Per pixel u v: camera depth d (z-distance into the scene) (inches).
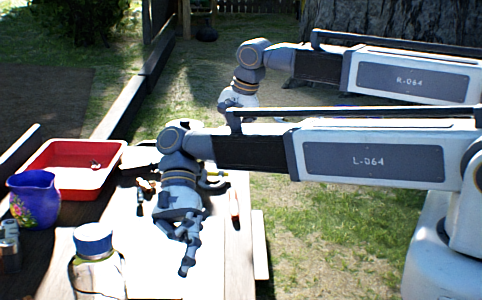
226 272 40.99
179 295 36.90
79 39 266.36
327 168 31.44
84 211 49.37
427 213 31.62
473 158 24.88
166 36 261.60
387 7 190.23
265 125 36.23
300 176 32.77
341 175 31.08
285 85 207.11
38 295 38.05
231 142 35.26
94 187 50.19
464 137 26.53
